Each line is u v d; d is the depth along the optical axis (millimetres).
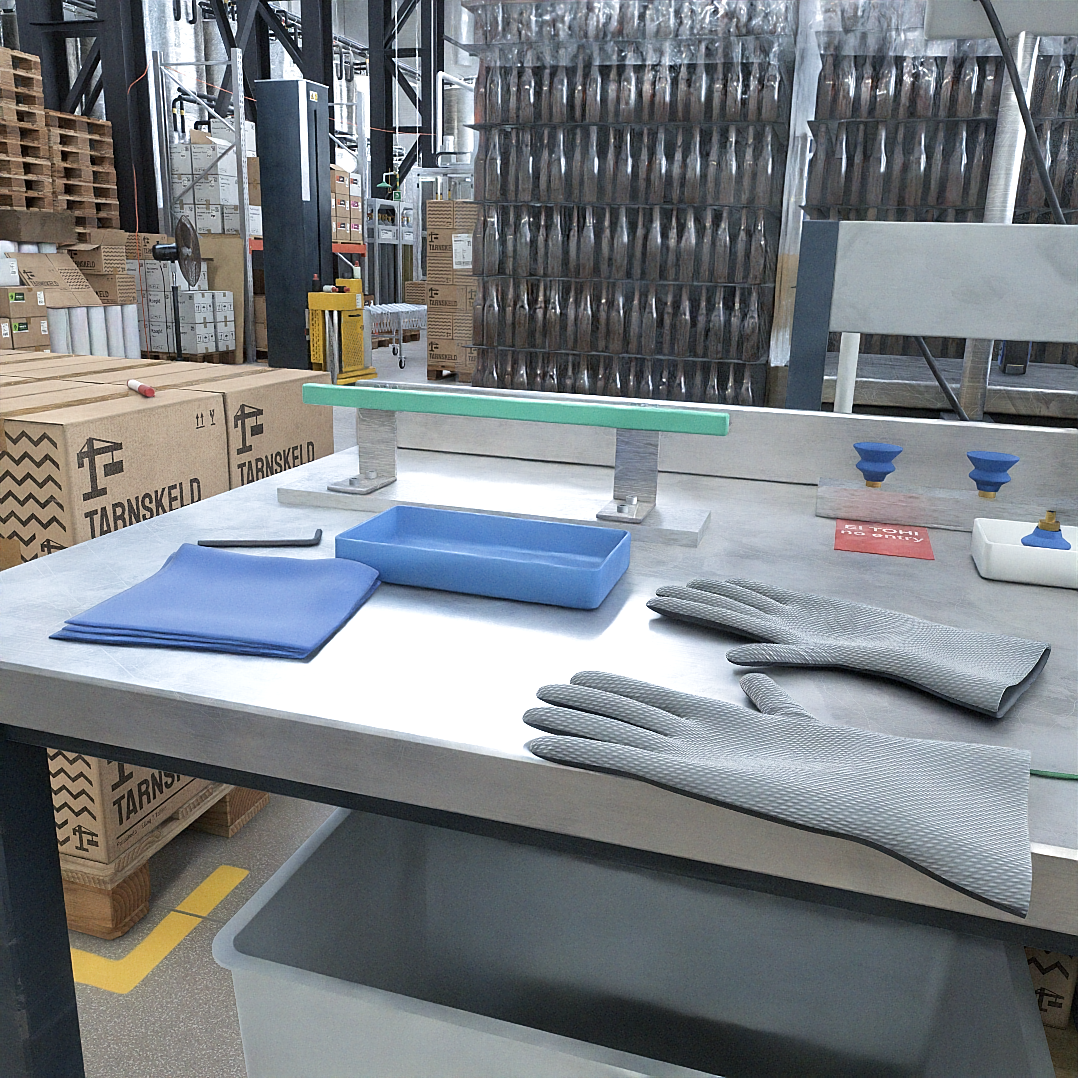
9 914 655
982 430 1008
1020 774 441
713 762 453
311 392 971
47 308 7778
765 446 1076
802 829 413
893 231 1066
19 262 7839
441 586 695
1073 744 499
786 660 574
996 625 665
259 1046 789
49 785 676
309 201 8299
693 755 464
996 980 808
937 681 540
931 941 1010
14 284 7639
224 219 10044
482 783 482
